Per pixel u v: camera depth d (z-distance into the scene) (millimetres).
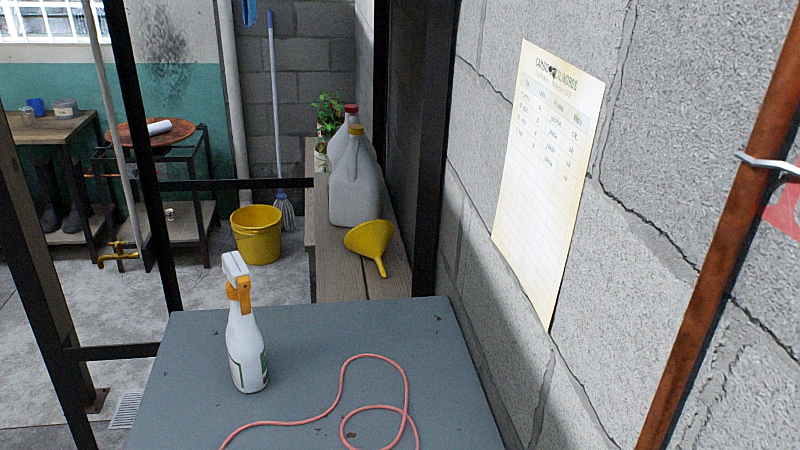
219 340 933
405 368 891
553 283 589
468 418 805
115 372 2416
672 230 390
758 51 308
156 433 760
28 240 1114
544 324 613
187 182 1898
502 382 780
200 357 895
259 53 3200
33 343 2556
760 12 305
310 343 935
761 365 314
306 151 3116
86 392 2201
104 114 3231
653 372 419
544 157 603
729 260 319
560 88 557
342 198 1551
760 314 314
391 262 1447
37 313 1093
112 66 3109
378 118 1888
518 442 724
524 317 685
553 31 570
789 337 294
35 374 2385
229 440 752
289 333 956
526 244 666
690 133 367
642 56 417
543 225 611
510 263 723
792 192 288
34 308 1086
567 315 564
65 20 4939
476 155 864
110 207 3440
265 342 933
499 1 730
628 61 436
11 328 2641
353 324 984
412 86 1402
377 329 974
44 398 2270
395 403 825
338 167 1537
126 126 3050
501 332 776
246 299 741
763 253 310
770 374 308
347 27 3202
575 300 545
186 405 806
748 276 322
